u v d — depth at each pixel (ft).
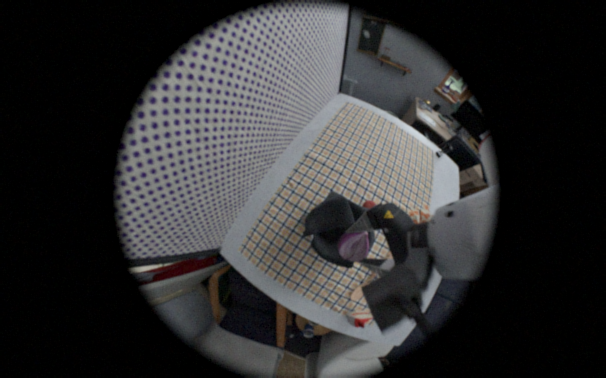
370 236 1.099
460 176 2.738
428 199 1.626
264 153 1.616
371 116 2.219
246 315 2.283
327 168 1.897
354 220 1.220
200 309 2.461
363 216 0.561
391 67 2.779
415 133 2.065
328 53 1.218
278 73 0.927
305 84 1.392
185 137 0.587
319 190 1.806
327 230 1.314
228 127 0.897
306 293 1.391
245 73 0.669
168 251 0.726
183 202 0.799
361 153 1.948
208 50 0.317
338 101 2.406
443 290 2.707
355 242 0.735
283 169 1.945
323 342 1.971
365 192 1.752
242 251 1.607
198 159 0.786
